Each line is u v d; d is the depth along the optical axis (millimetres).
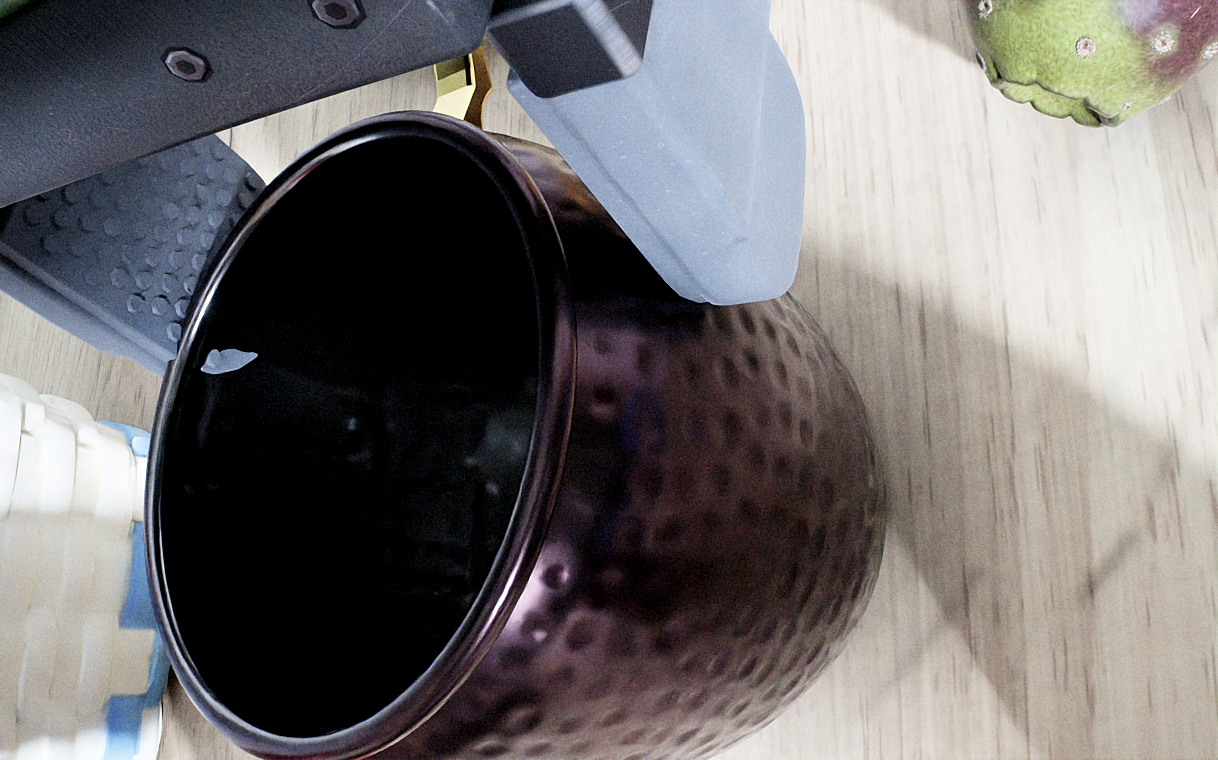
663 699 140
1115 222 189
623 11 96
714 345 138
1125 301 185
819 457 152
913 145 218
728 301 134
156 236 169
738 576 138
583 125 107
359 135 153
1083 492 183
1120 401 182
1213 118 182
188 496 174
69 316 160
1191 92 185
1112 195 191
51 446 295
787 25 245
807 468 149
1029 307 196
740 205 121
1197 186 181
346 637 192
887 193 220
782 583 146
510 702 126
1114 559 177
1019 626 184
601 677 130
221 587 175
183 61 96
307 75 96
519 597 119
